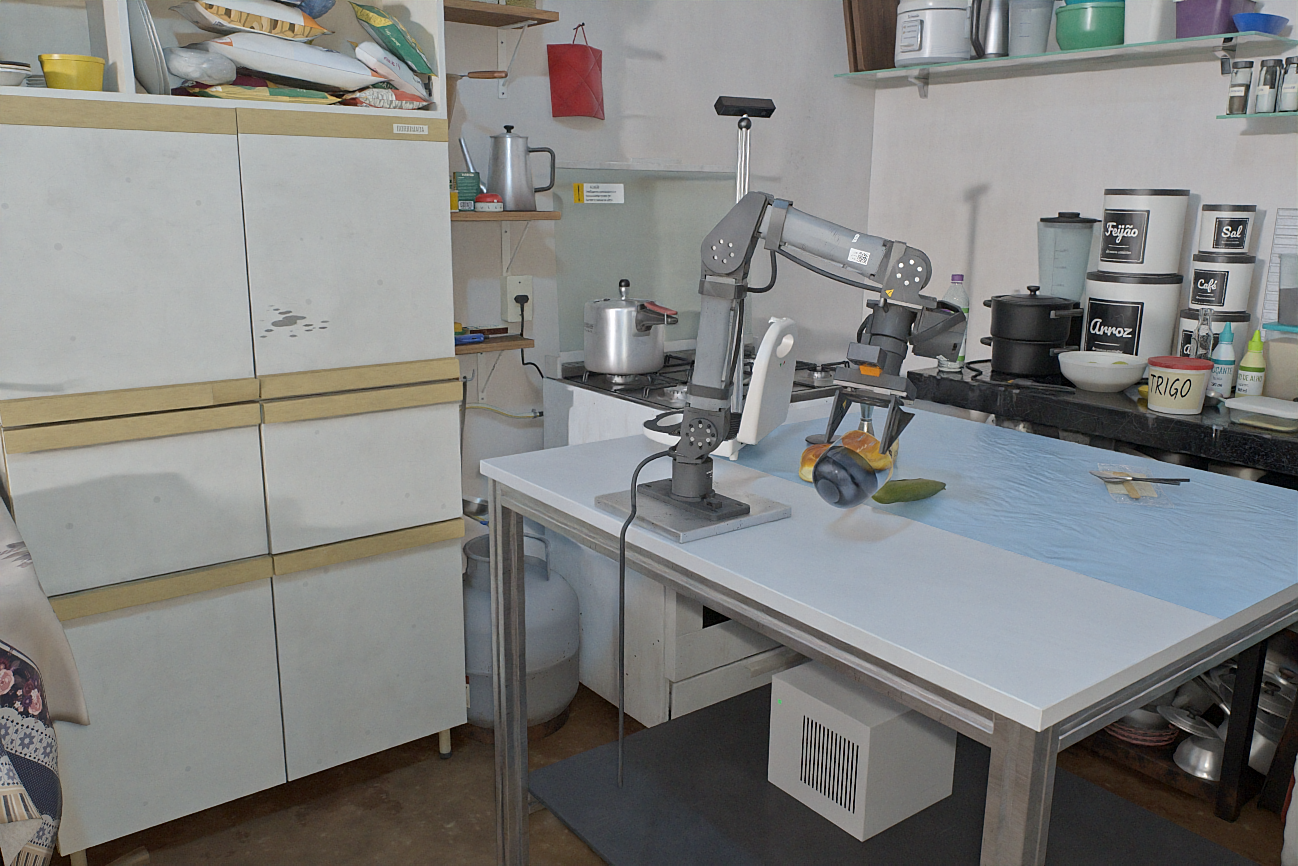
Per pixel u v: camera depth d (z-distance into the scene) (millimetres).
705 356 1478
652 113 2878
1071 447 1986
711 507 1495
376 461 2198
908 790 1886
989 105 3080
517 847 2011
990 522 1528
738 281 1443
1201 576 1321
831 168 3345
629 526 1494
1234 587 1286
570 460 1850
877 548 1413
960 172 3190
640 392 2549
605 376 2761
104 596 1911
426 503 2290
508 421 2784
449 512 2330
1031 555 1391
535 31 2612
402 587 2307
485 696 2524
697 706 2527
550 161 2623
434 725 2429
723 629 2531
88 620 1920
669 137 2929
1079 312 2591
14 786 1318
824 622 1196
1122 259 2575
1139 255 2551
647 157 2896
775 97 3142
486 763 2499
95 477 1881
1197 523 1535
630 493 1596
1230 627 1210
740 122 2003
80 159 1771
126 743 2005
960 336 1385
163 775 2061
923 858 1788
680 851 1799
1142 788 2428
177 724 2058
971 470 1813
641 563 1499
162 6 2091
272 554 2112
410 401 2199
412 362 2217
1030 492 1684
